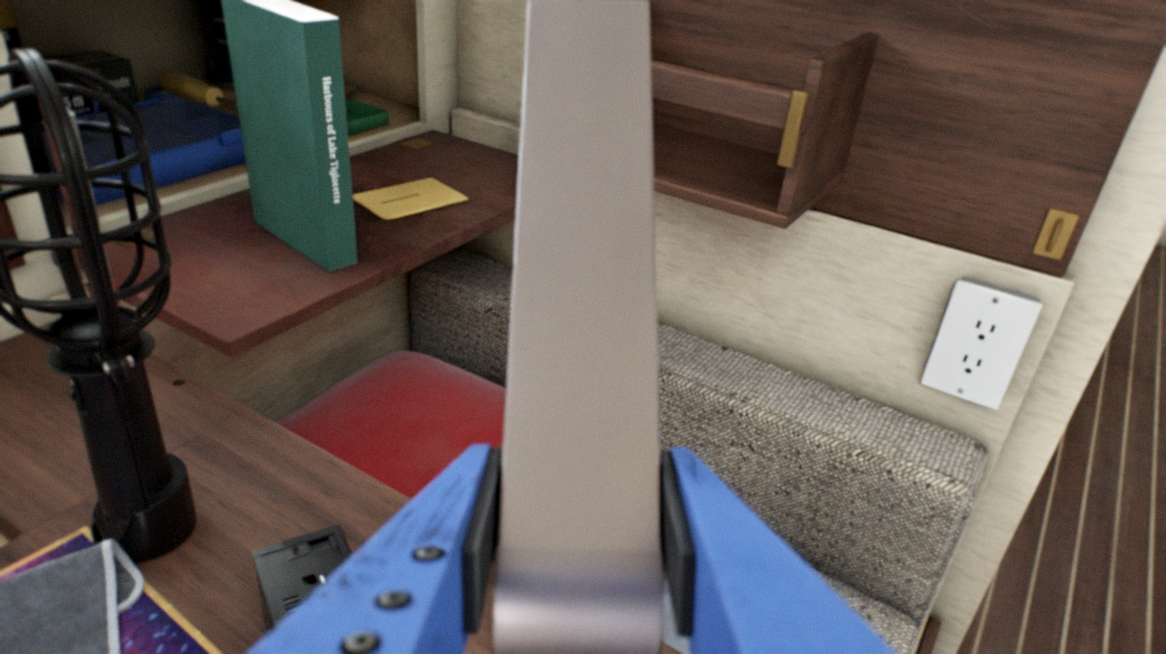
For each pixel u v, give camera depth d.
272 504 0.537
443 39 1.010
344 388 0.944
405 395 0.924
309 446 0.590
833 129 0.717
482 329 1.043
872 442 0.823
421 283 1.072
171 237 0.730
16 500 0.524
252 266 0.694
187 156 0.815
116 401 0.442
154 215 0.405
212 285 0.661
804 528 0.889
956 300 0.779
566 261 0.134
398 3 1.044
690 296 0.970
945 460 0.804
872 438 0.828
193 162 0.823
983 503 0.897
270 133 0.684
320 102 0.625
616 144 0.144
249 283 0.669
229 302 0.640
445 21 1.002
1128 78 0.655
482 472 0.120
